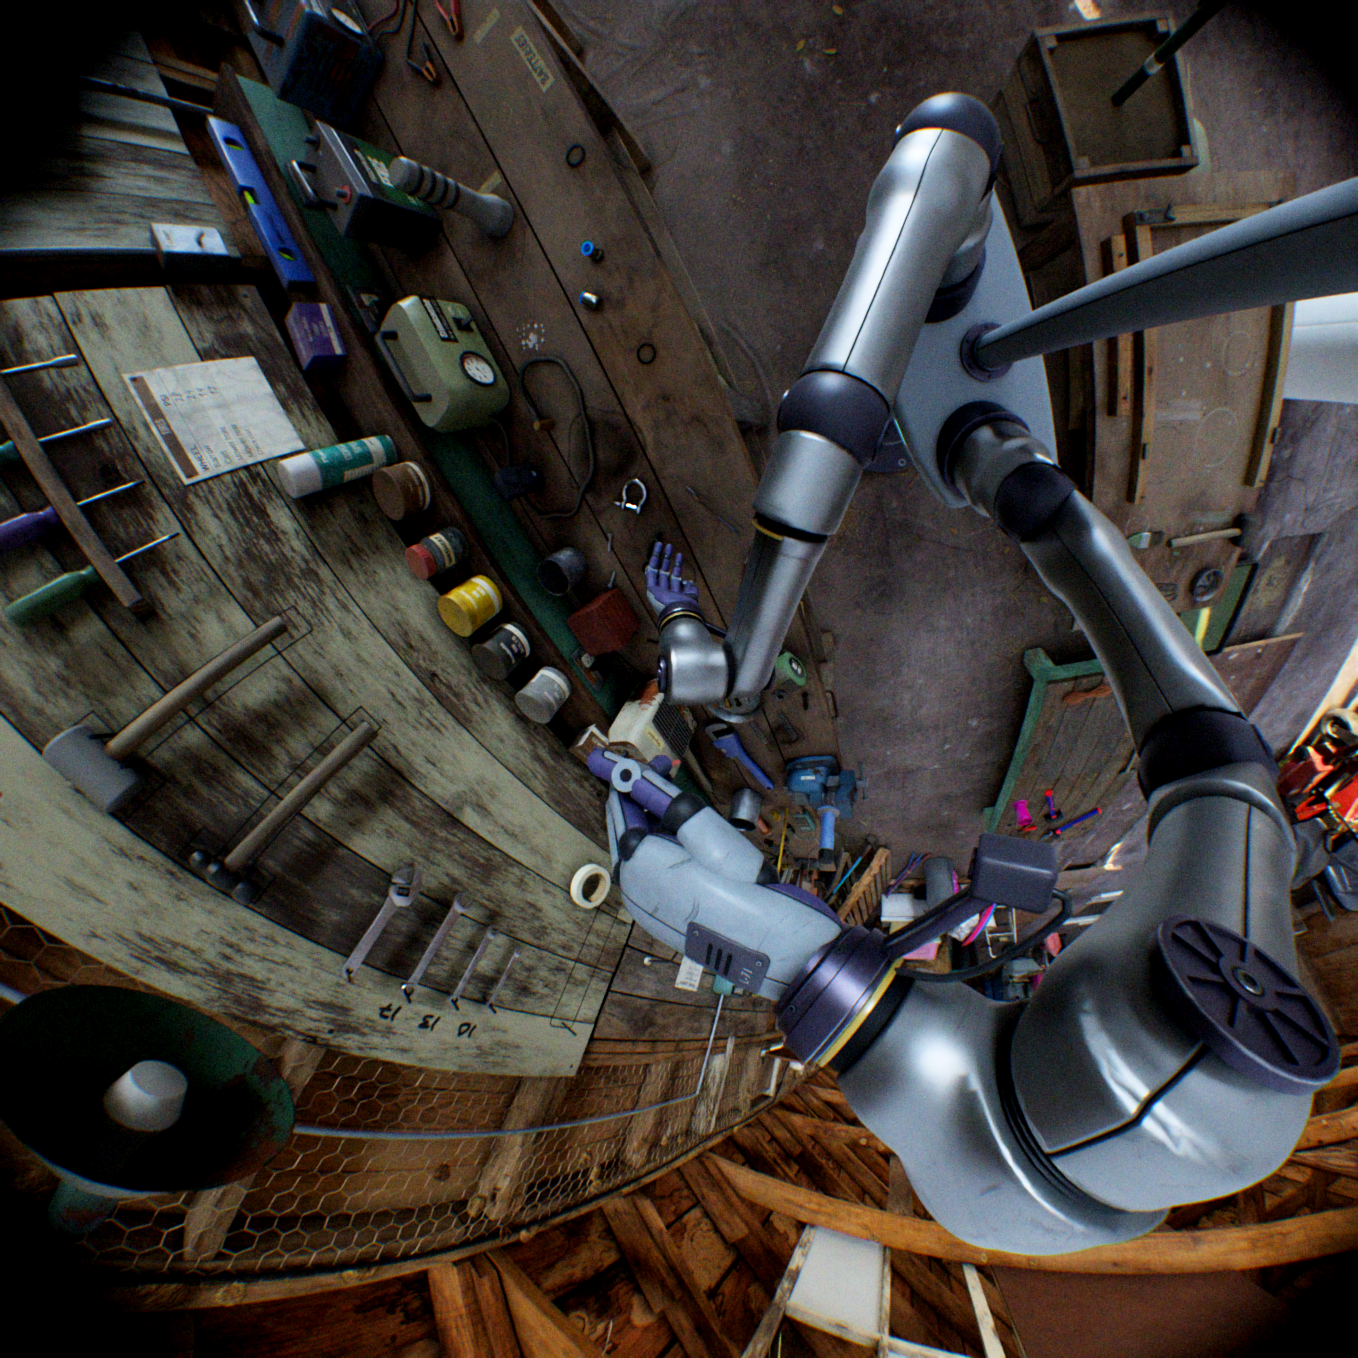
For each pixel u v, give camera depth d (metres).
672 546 0.557
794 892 0.132
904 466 1.017
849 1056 0.080
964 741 1.824
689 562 0.619
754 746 0.931
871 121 0.333
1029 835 1.800
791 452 0.228
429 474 0.453
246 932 0.199
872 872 2.764
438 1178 0.226
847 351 0.186
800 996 0.098
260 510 0.277
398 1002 0.335
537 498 0.598
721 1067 1.122
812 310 0.789
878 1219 0.456
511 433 0.513
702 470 0.500
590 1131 0.583
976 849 0.087
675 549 0.608
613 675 0.857
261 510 0.278
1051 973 0.059
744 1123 1.152
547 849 0.703
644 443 0.489
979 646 1.415
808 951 0.111
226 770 0.230
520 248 0.291
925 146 0.095
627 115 0.400
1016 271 0.228
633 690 0.847
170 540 0.173
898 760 2.087
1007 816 1.721
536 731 0.745
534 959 0.588
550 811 0.736
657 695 0.787
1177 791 0.110
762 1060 1.521
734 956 0.119
